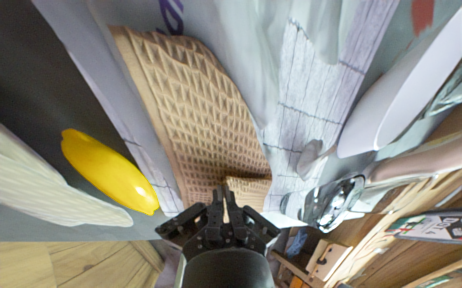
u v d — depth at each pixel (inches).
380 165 13.69
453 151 10.88
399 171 12.62
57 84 5.62
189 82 5.04
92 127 6.05
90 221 6.34
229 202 4.76
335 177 13.45
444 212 25.81
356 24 8.27
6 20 5.22
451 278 31.50
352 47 8.59
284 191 11.22
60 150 6.13
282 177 10.36
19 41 5.32
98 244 20.54
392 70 9.33
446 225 25.89
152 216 8.06
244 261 2.33
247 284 2.09
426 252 34.06
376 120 9.43
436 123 15.77
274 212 12.12
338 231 28.34
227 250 2.36
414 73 10.11
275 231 4.34
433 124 15.65
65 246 17.17
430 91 9.99
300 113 8.68
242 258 2.35
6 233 6.98
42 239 7.31
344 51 8.48
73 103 5.79
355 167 13.98
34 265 14.13
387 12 8.75
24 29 5.28
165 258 39.55
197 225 4.80
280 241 61.52
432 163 11.44
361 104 10.10
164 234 3.42
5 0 5.15
